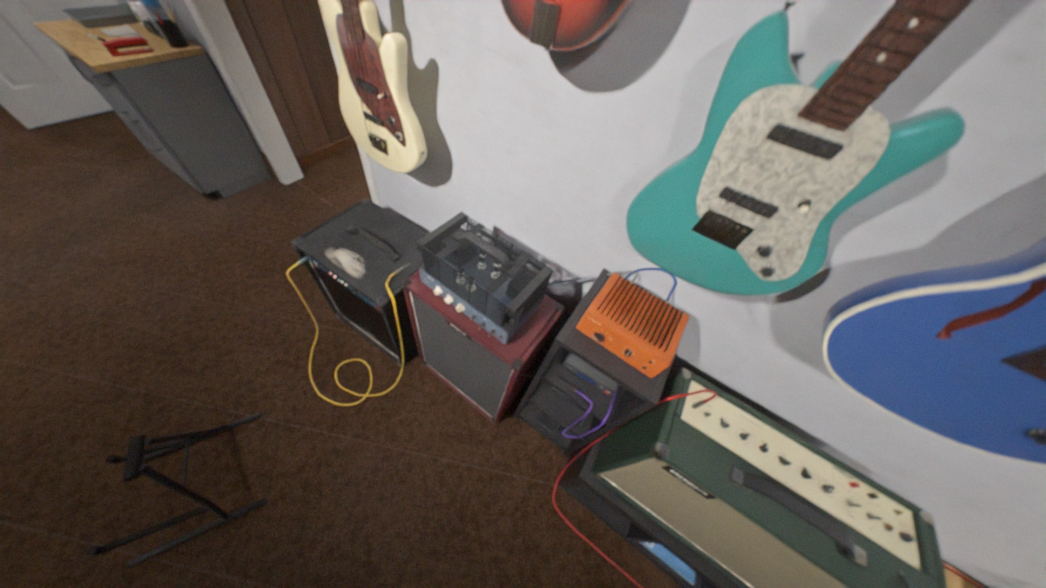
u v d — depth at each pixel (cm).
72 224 180.3
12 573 96.6
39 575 97.0
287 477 118.8
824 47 46.4
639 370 75.8
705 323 88.7
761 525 62.8
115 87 149.2
